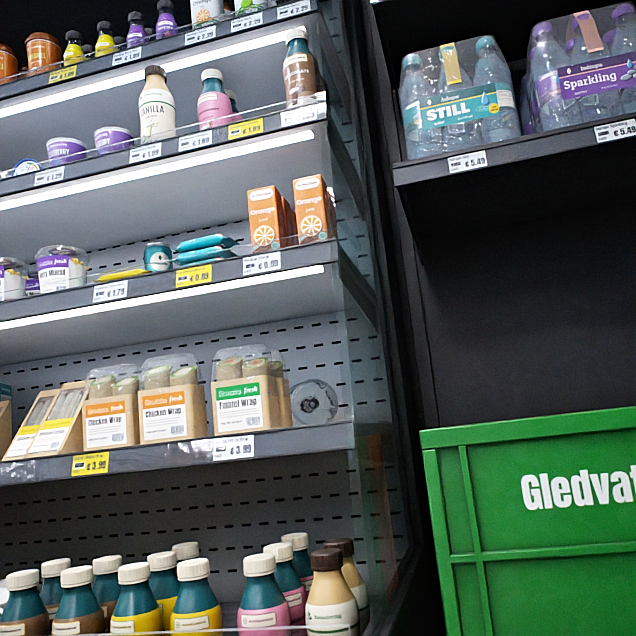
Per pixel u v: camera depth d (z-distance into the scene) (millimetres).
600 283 1242
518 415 1242
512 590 691
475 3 1138
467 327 1296
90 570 803
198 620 722
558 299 1258
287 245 964
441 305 1317
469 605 700
